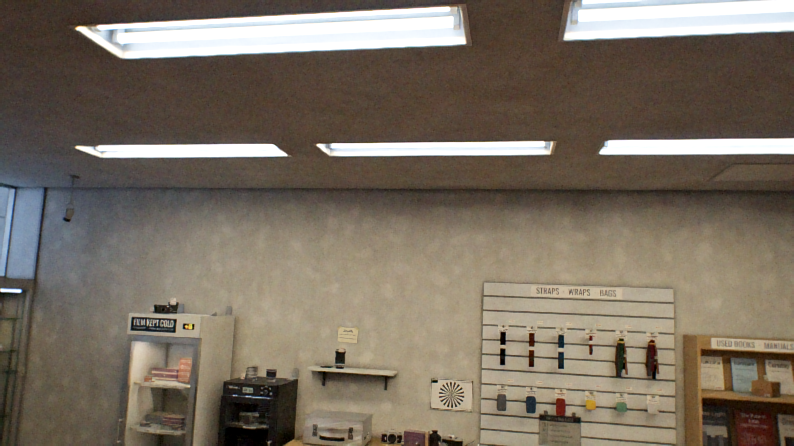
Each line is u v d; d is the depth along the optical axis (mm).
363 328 4426
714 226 4059
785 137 2839
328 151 3533
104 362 4788
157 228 4855
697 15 1842
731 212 4051
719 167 3454
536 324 4172
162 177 4455
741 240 4016
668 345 3993
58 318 4919
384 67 2208
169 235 4827
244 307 4624
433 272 4382
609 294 4106
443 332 4311
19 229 5091
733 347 3846
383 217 4508
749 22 1810
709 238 4056
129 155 3816
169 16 1878
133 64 2284
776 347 3799
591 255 4187
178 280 4760
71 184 4912
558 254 4230
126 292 4833
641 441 3956
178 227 4821
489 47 2001
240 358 4576
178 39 2105
